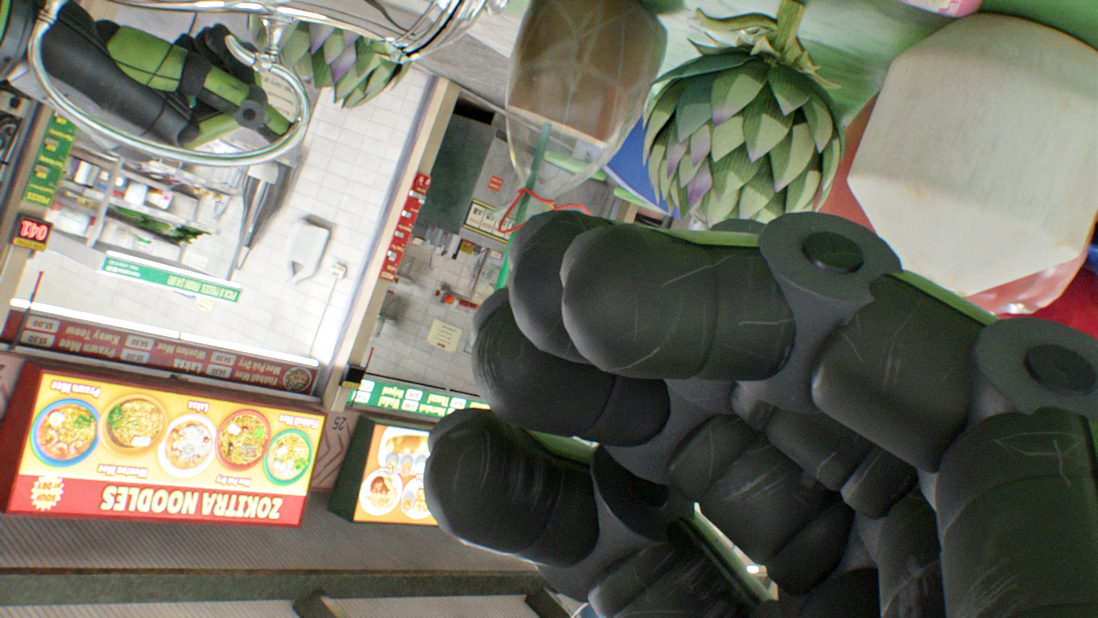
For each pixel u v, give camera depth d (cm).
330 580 934.5
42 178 712.5
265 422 895.6
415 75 965.3
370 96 89.0
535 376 15.2
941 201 68.5
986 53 68.6
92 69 76.0
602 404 15.5
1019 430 11.3
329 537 1054.1
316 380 960.9
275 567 961.5
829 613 14.9
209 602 870.7
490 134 1054.8
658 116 81.5
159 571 807.4
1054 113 67.7
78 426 769.2
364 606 994.5
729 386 14.7
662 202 159.2
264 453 900.0
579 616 840.9
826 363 12.4
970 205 67.9
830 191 91.8
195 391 844.5
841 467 14.1
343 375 953.4
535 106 95.9
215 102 78.8
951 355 11.9
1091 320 134.5
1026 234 68.4
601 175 678.4
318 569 936.2
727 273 12.3
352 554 1054.0
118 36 76.6
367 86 87.7
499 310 15.6
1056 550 10.3
